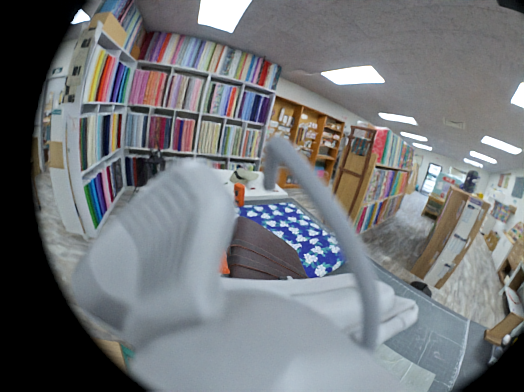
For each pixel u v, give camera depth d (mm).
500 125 1334
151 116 1711
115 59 676
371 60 1825
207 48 1899
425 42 995
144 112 1767
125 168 1615
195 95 2100
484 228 3177
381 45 1398
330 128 4624
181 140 2213
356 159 2281
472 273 1465
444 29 684
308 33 1574
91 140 646
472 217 1027
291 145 52
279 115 3751
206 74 2161
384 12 871
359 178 2221
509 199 2257
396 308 64
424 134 4895
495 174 4202
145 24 926
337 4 955
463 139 3205
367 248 2293
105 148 984
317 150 4423
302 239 865
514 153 1606
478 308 684
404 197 6384
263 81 2727
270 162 59
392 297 69
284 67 2926
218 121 2724
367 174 2123
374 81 2467
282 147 50
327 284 103
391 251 2272
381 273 669
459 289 1197
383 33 1173
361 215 2515
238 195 1004
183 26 1323
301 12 1177
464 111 1842
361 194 2174
